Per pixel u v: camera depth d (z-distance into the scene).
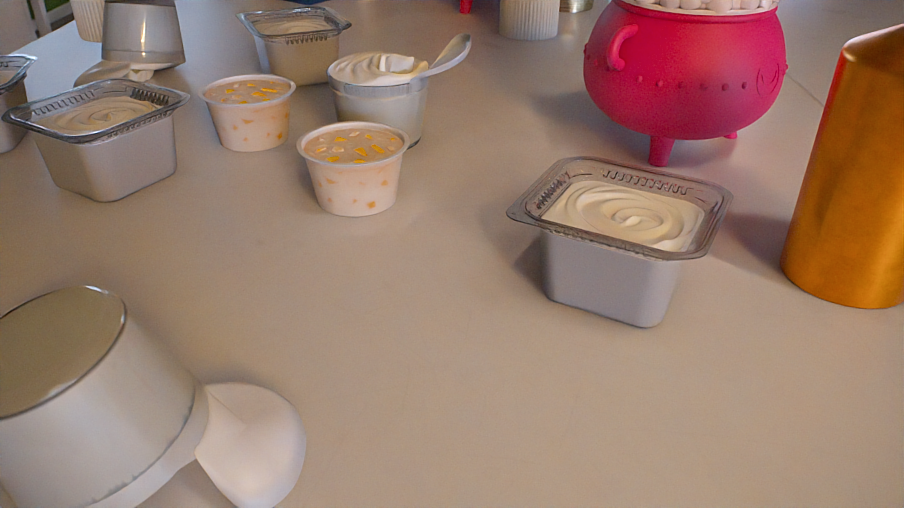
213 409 0.297
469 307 0.397
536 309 0.396
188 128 0.612
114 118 0.506
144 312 0.391
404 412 0.328
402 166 0.551
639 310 0.373
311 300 0.402
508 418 0.325
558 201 0.406
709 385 0.345
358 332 0.378
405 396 0.337
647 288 0.363
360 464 0.302
